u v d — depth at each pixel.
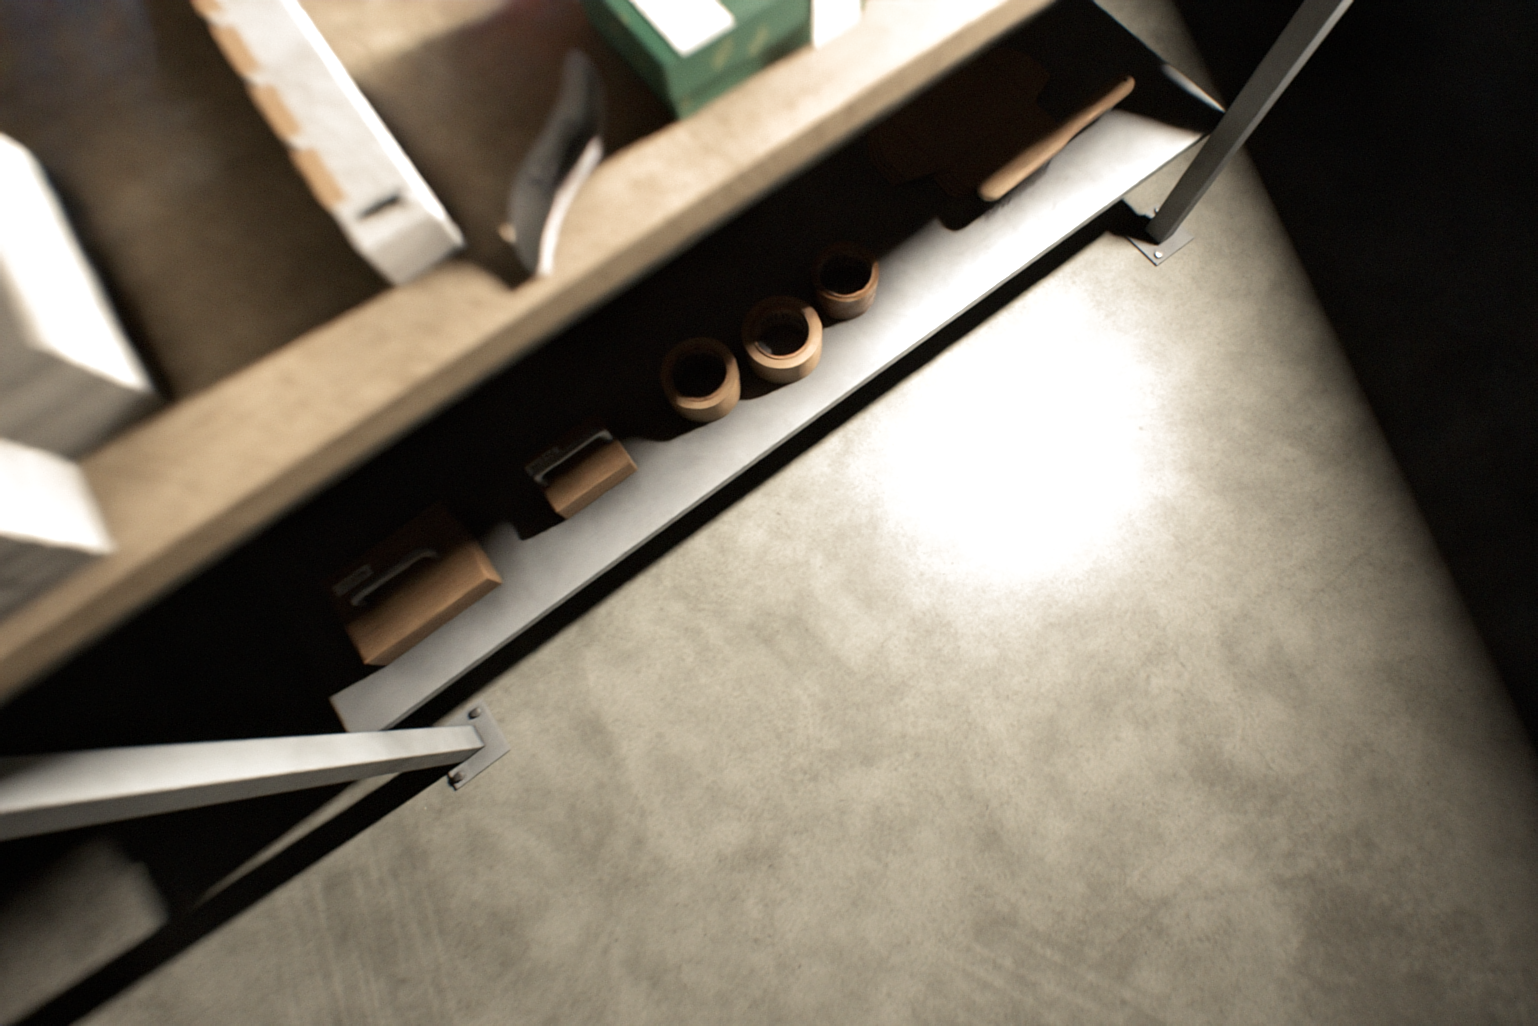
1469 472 1.152
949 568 1.148
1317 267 1.267
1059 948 0.993
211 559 0.384
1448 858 1.002
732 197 0.370
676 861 1.046
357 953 1.032
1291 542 1.134
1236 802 1.034
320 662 0.901
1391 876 0.999
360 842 1.073
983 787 1.055
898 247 1.030
